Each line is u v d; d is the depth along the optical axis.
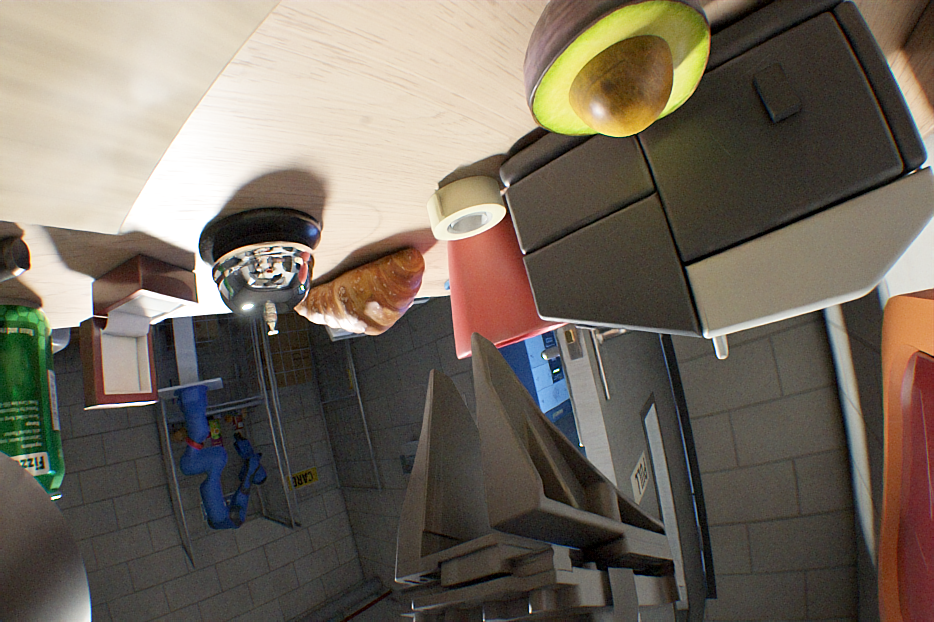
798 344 0.990
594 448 0.616
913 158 0.092
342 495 3.173
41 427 0.172
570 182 0.200
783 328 1.024
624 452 0.661
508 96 0.177
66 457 1.814
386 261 0.333
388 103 0.160
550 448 0.154
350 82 0.141
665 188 0.167
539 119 0.140
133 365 0.235
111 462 2.016
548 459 0.133
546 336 5.284
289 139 0.161
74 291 0.203
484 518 0.159
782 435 1.030
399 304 0.347
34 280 0.170
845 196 0.115
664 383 1.190
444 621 0.127
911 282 0.290
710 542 1.203
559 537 0.121
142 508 2.078
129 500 2.033
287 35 0.110
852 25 0.100
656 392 1.036
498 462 0.122
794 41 0.119
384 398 2.607
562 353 0.683
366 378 2.747
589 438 0.622
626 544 0.121
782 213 0.133
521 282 0.300
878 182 0.105
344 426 3.040
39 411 0.174
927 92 0.150
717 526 1.187
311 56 0.122
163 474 2.242
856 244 0.113
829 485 0.907
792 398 1.006
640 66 0.104
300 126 0.155
